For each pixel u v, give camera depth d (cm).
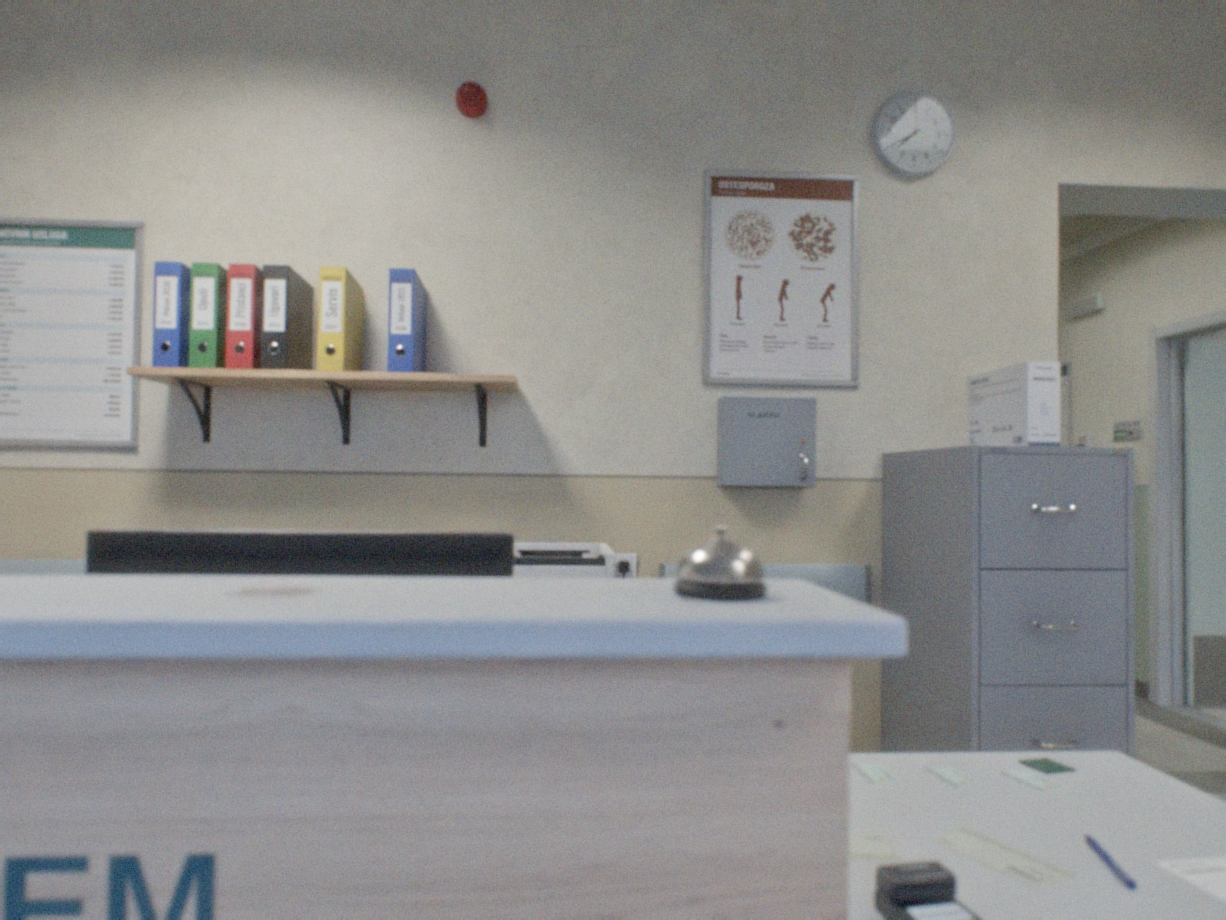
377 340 278.0
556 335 282.1
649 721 68.4
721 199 286.5
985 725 225.2
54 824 65.1
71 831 65.2
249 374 246.6
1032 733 226.0
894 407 289.5
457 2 282.5
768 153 288.6
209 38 276.6
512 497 279.7
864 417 288.7
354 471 276.4
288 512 274.6
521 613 63.5
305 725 66.6
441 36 281.8
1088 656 227.6
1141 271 478.4
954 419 290.9
